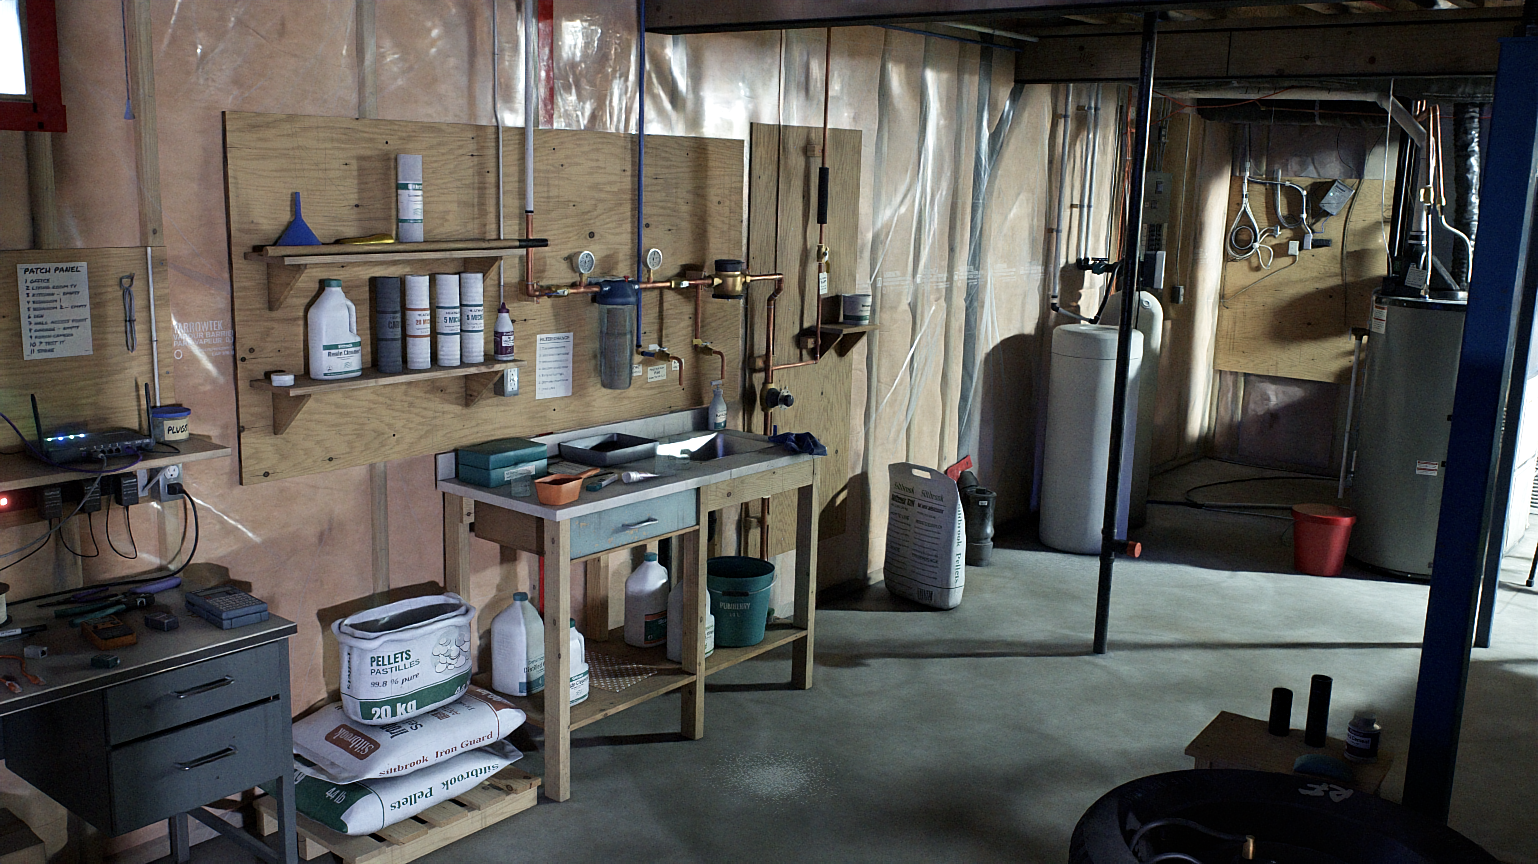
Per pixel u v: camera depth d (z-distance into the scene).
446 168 3.789
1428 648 3.108
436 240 3.798
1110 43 5.895
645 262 4.330
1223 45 5.593
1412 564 6.158
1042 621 5.463
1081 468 6.362
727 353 4.862
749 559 4.602
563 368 4.246
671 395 4.660
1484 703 4.734
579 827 3.658
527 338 4.113
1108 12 3.469
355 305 3.623
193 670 2.791
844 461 5.557
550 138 4.070
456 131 3.798
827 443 5.444
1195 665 5.020
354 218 3.582
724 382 4.873
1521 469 6.658
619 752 4.131
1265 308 8.441
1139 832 1.986
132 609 2.998
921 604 5.606
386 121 3.615
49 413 3.041
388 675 3.458
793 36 4.925
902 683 4.756
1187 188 7.923
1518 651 5.278
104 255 3.085
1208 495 7.736
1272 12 6.115
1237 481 8.120
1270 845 2.052
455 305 3.720
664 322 4.580
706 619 4.300
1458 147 6.467
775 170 4.936
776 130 4.907
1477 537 3.013
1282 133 8.255
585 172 4.200
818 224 5.186
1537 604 5.885
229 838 3.215
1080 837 1.993
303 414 3.547
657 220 4.481
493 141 3.904
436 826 3.508
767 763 4.086
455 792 3.578
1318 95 6.534
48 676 2.612
